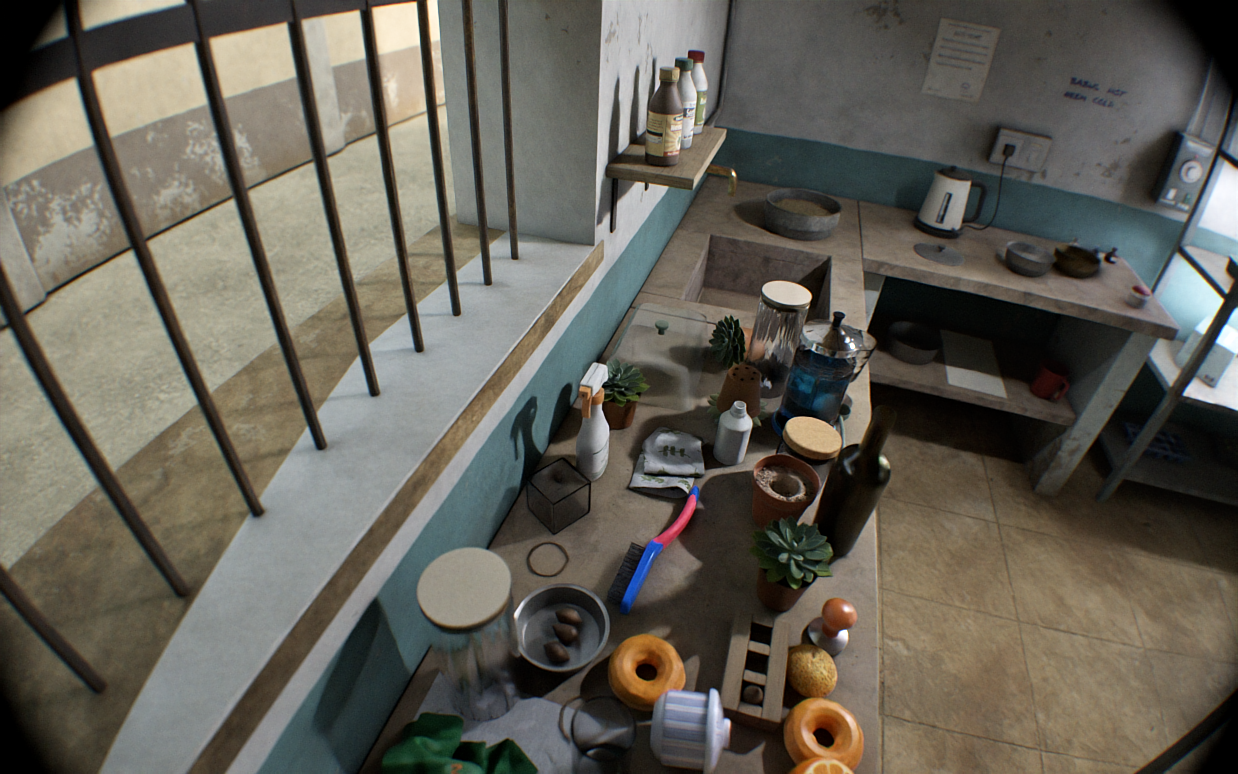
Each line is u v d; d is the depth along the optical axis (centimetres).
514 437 97.0
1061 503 226.6
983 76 196.2
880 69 205.9
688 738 66.4
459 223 121.5
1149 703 159.5
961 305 248.2
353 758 67.0
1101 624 182.7
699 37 168.9
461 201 118.9
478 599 61.9
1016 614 186.2
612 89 104.9
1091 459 248.4
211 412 51.7
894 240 205.6
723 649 84.0
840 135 223.8
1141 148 191.2
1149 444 226.3
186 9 39.3
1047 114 196.4
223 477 64.3
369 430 71.9
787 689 79.7
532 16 94.1
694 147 124.1
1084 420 205.8
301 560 56.8
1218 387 197.9
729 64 220.4
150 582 53.0
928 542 209.1
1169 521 220.2
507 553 95.0
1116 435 235.6
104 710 43.0
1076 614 186.0
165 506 60.4
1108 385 195.3
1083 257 199.2
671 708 68.5
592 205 111.3
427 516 73.6
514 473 100.9
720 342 136.3
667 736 66.8
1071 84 187.9
